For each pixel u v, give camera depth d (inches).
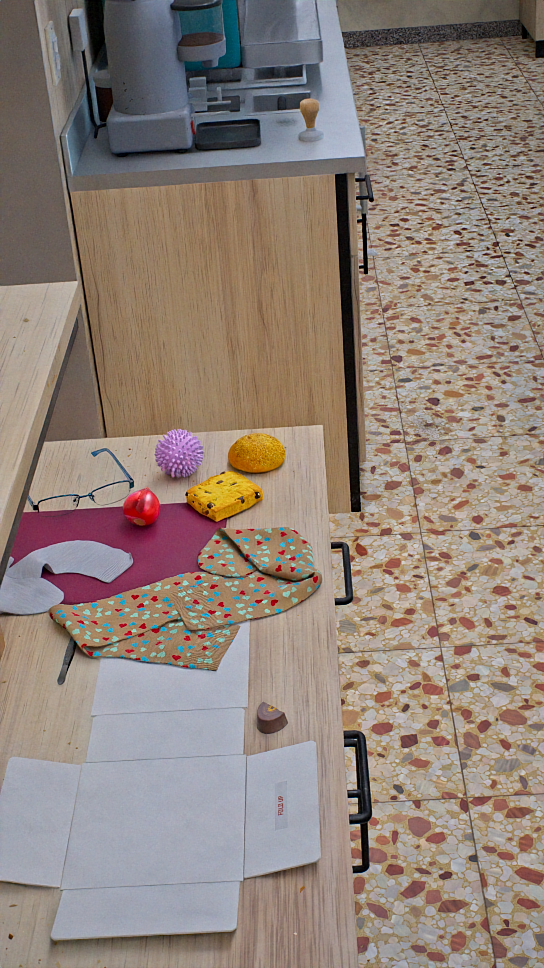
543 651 112.02
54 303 43.38
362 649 113.94
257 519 66.14
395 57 286.64
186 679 55.75
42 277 117.46
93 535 65.67
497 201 205.96
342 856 46.92
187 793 50.01
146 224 117.57
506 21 293.72
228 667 56.24
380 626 116.50
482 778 99.78
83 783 50.86
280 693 54.69
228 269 119.70
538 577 121.08
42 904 46.00
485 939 87.19
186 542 64.55
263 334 122.91
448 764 101.30
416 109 251.85
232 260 119.27
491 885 91.00
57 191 113.54
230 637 57.85
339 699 54.11
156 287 120.56
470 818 96.41
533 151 225.59
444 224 199.09
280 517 66.15
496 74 269.19
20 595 61.39
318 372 124.86
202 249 118.75
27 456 35.39
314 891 45.66
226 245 118.56
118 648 57.58
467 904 89.75
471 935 87.55
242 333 122.85
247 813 48.88
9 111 110.11
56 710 54.75
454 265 185.25
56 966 43.62
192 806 49.42
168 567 62.83
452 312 171.87
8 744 53.17
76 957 43.97
